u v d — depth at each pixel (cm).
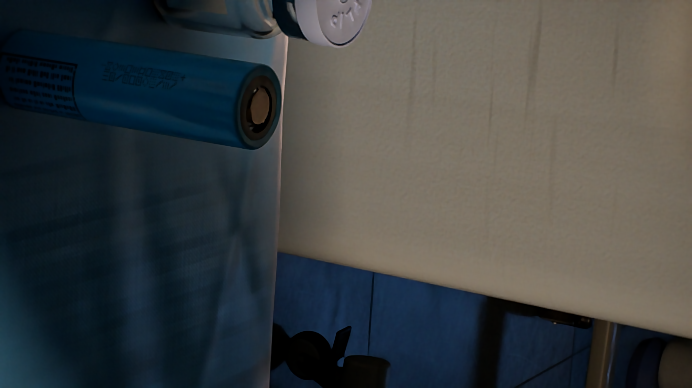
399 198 54.7
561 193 51.8
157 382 46.4
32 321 41.3
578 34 50.8
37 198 40.7
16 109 39.6
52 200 41.3
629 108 50.3
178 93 36.2
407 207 54.6
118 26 42.5
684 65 49.7
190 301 47.2
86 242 42.7
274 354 174.2
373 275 189.8
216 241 47.9
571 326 243.2
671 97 49.8
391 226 55.0
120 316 44.4
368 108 54.8
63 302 42.2
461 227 53.7
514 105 52.2
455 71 53.0
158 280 45.7
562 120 51.4
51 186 41.1
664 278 50.5
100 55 37.5
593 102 50.8
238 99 35.5
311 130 56.1
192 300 47.3
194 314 47.5
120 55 37.3
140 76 36.8
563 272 52.1
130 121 37.3
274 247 51.4
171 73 36.4
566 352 243.1
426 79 53.6
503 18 51.9
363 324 189.6
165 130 36.9
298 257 175.2
